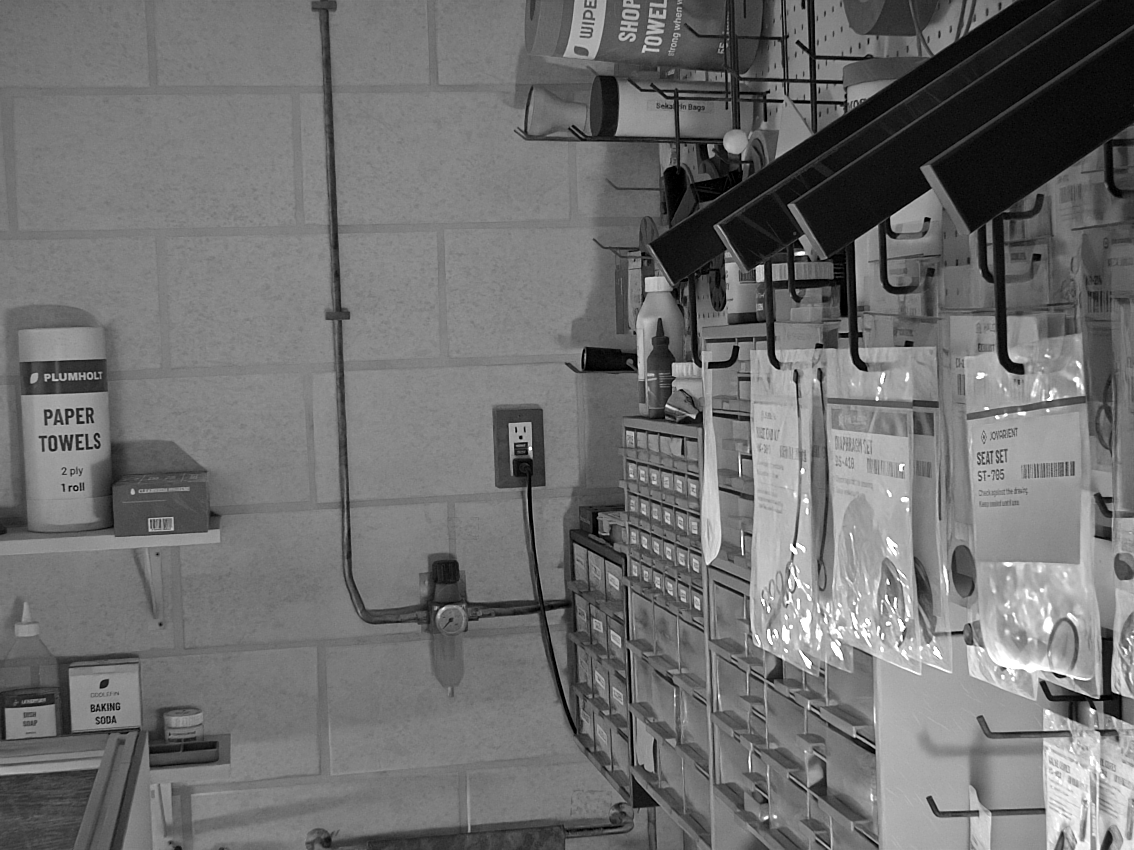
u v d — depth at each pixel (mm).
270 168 2592
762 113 2106
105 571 2568
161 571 2577
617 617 2284
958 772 1355
